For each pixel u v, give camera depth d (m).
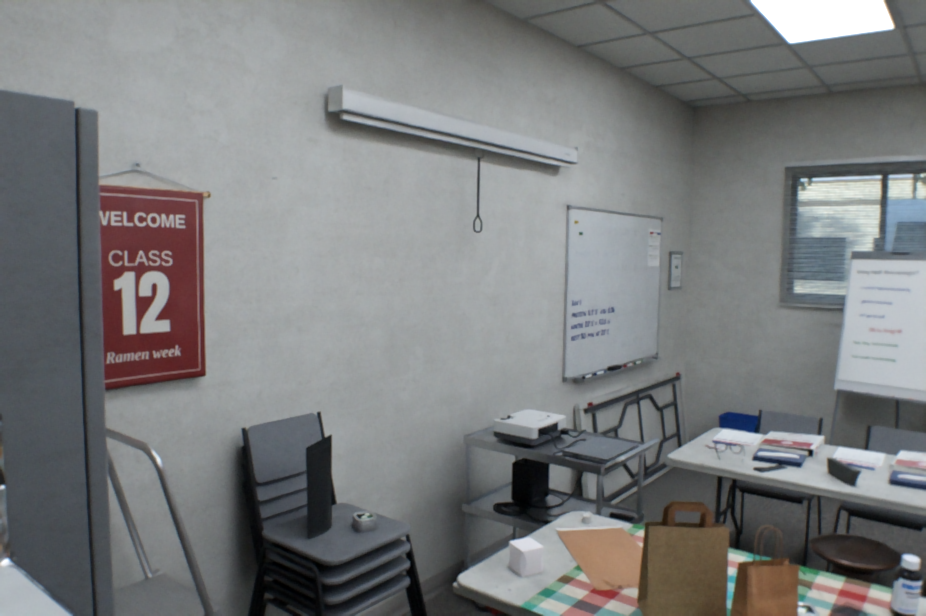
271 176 2.534
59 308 0.540
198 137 2.293
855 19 3.547
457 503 3.556
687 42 4.077
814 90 5.138
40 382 0.532
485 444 3.175
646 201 5.171
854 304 4.876
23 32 1.849
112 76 2.053
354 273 2.892
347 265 2.858
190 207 2.262
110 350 2.076
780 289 5.478
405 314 3.155
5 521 0.453
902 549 3.984
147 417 2.214
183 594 2.036
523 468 3.298
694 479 5.292
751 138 5.579
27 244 0.519
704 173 5.837
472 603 3.361
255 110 2.461
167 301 2.214
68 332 0.547
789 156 5.406
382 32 2.926
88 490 0.570
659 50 4.255
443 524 3.475
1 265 0.505
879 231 5.025
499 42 3.589
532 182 3.920
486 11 3.486
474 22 3.415
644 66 4.628
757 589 1.662
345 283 2.856
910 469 3.072
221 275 2.398
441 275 3.339
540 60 3.908
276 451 2.509
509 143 3.518
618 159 4.759
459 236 3.429
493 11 3.532
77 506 0.560
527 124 3.843
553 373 4.240
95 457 0.572
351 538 2.324
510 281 3.807
